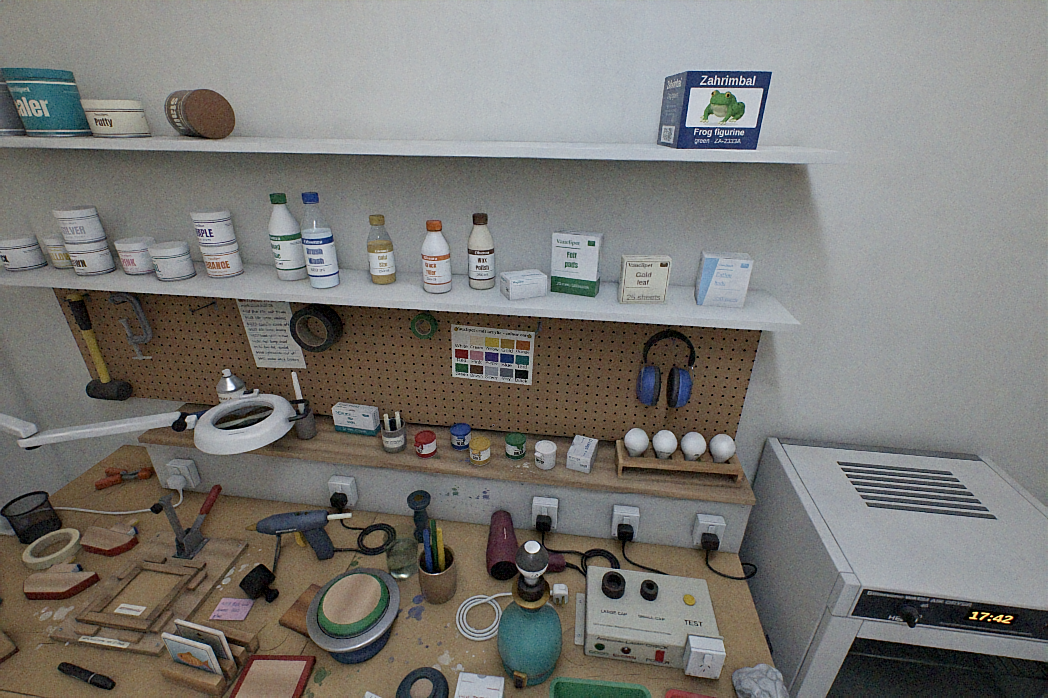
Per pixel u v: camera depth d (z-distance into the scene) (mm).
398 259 1172
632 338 1147
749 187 996
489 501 1244
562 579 1135
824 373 1148
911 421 1170
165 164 1149
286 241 1063
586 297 1025
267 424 1080
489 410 1293
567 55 940
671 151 807
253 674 921
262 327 1276
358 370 1295
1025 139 897
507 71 966
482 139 1027
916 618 801
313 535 1135
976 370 1095
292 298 1030
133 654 968
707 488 1145
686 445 1144
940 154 925
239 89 1052
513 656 881
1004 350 1067
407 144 871
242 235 1201
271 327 1272
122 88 1085
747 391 1195
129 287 1075
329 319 1171
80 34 1048
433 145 856
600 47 926
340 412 1306
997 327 1048
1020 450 1164
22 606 1060
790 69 900
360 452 1255
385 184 1097
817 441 1184
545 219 1082
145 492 1382
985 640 836
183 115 934
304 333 1213
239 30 1001
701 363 1150
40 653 969
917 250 1004
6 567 1150
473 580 1130
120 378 1425
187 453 1321
